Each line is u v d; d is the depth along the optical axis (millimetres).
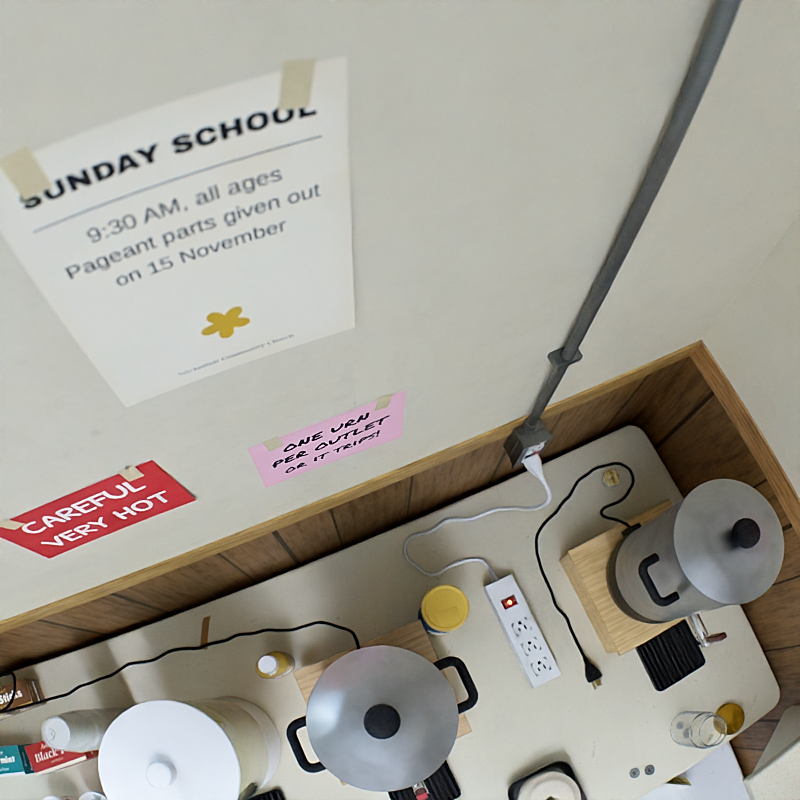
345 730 741
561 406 1077
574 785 1036
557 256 612
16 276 348
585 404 1148
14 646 1058
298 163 372
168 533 850
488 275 592
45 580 819
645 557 975
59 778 1070
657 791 1376
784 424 967
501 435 1077
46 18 220
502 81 374
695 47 398
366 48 315
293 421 700
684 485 1348
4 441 491
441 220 486
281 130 344
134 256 381
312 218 421
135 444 595
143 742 774
